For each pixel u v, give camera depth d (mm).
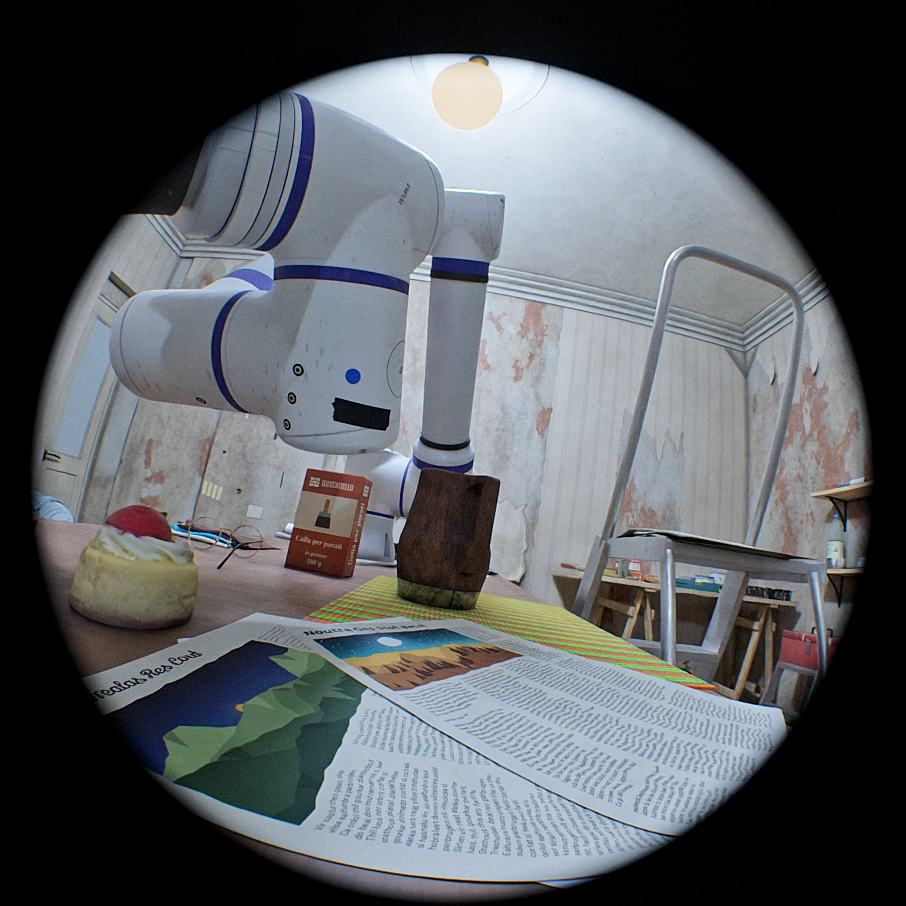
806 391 2241
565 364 2855
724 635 799
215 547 612
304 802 93
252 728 124
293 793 95
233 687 151
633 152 1691
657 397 2837
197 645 186
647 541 614
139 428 2656
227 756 104
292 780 101
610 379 2848
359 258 221
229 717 127
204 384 260
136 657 152
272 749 115
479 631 356
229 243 195
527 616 500
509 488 2673
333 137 176
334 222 206
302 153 167
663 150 1621
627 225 2181
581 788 120
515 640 343
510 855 84
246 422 2637
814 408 2159
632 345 2908
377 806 98
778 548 2325
